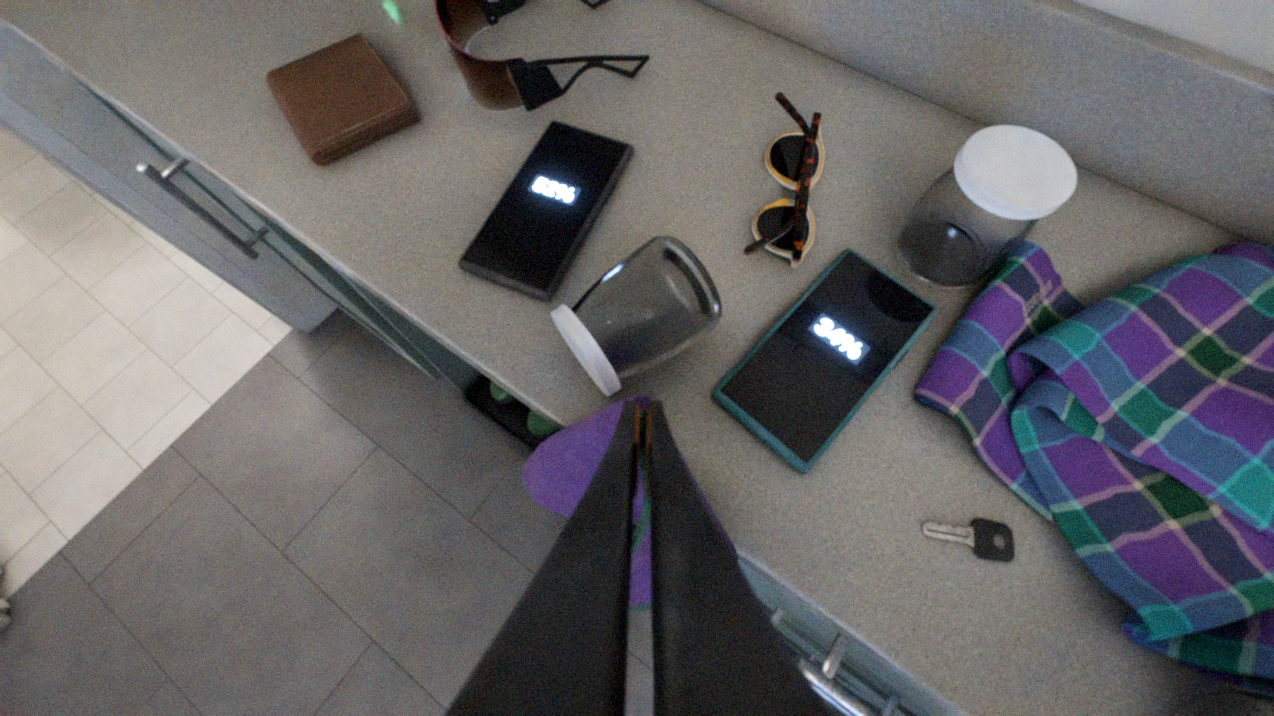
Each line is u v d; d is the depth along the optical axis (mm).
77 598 1124
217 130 430
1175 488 283
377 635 1084
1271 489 272
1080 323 319
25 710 1044
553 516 1170
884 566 290
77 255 1477
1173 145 351
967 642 275
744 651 62
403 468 1219
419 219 390
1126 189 387
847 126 417
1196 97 325
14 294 1430
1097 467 296
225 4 494
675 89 437
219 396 1300
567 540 85
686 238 378
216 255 1051
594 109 430
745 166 403
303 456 1236
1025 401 304
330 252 380
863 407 326
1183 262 338
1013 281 332
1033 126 393
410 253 378
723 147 411
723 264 369
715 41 459
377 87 421
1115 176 386
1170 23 321
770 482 309
